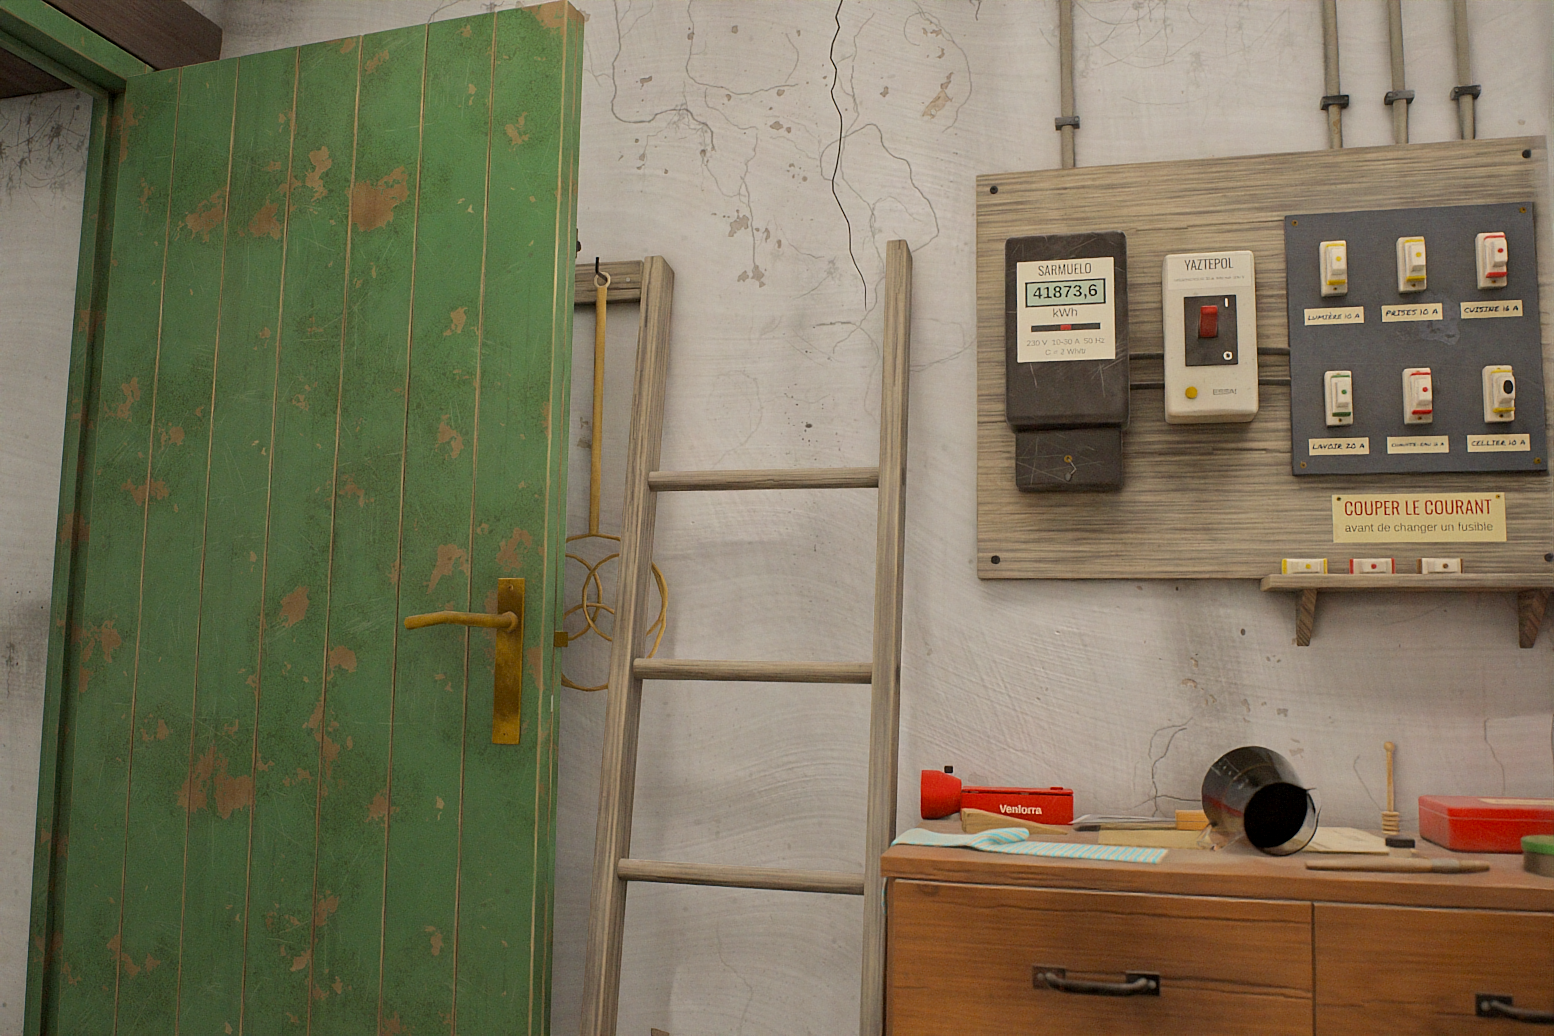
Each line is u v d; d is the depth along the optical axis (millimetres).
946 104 1826
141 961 1737
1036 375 1634
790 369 1842
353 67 1788
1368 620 1607
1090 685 1687
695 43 1937
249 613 1741
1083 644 1694
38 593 1987
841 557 1790
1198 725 1646
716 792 1800
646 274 1843
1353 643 1609
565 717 1868
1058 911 1276
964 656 1733
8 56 1980
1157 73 1754
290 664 1710
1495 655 1565
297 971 1655
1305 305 1638
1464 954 1179
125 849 1768
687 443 1867
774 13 1910
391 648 1662
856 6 1877
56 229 2059
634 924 1809
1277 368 1650
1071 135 1755
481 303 1677
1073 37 1790
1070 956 1269
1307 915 1218
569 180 1684
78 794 1804
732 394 1859
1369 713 1595
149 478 1826
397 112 1754
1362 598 1612
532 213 1666
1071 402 1618
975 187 1801
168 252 1860
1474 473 1576
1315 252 1642
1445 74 1658
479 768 1601
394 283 1724
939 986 1297
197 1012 1699
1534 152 1599
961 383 1775
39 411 2026
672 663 1702
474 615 1558
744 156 1897
